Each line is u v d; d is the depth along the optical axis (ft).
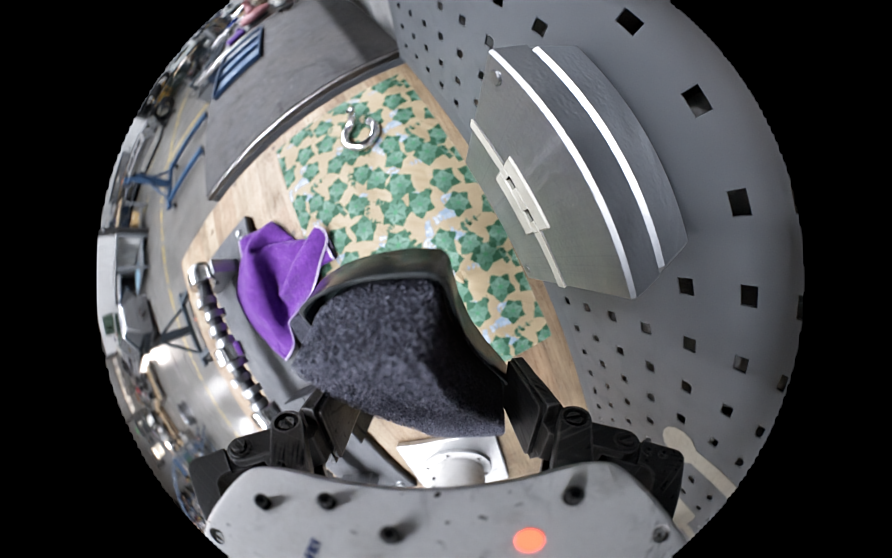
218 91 0.666
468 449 0.956
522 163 0.260
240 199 0.861
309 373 0.170
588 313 0.595
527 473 1.056
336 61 0.794
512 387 0.295
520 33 0.208
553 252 0.317
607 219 0.170
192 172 3.363
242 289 0.785
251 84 0.758
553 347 0.968
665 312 0.273
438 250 0.196
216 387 4.054
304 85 0.804
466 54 0.379
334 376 0.168
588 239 0.214
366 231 0.901
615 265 0.186
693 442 0.181
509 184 0.336
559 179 0.208
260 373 0.902
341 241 0.902
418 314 0.167
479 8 0.207
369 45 0.788
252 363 0.896
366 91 0.830
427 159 0.879
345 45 0.778
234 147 0.819
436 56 0.499
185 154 3.214
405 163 0.878
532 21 0.166
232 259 0.808
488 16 0.216
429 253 0.191
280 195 0.873
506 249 0.911
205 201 3.530
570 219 0.230
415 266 0.175
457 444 0.958
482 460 0.939
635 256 0.171
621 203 0.166
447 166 0.884
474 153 0.394
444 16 0.294
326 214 0.889
